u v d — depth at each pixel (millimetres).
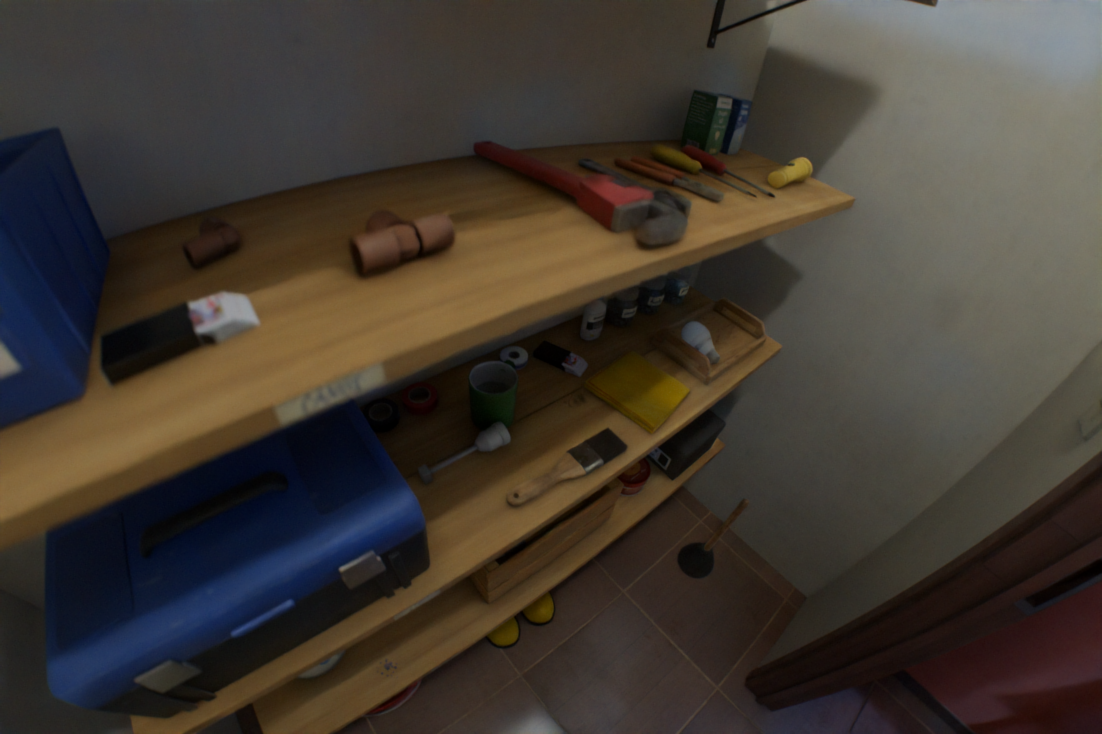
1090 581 392
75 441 177
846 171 847
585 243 406
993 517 585
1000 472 667
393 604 498
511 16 493
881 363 941
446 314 299
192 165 368
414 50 450
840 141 830
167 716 335
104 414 194
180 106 329
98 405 197
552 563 964
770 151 969
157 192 357
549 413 778
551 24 534
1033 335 650
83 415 190
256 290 297
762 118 947
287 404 229
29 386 171
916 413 903
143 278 296
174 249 334
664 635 1250
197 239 302
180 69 310
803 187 730
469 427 733
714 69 797
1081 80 452
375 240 312
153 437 190
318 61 392
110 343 216
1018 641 792
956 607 569
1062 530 416
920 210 754
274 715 630
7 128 235
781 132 926
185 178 370
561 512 644
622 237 427
